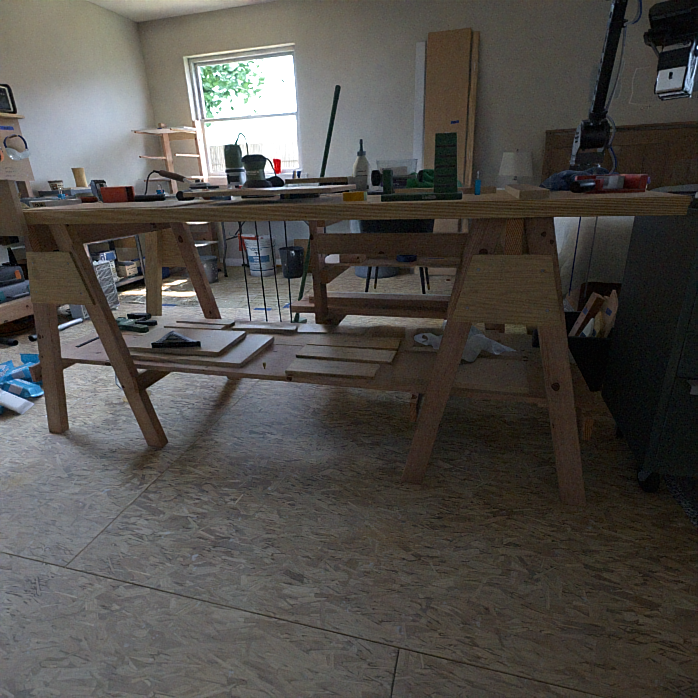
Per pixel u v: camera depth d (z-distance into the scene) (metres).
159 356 1.596
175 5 4.025
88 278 1.453
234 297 3.708
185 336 1.705
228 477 1.466
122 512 1.329
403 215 1.049
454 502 1.314
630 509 1.260
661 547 1.131
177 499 1.374
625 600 0.998
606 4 3.424
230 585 1.075
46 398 1.715
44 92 3.519
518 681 0.849
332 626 0.967
